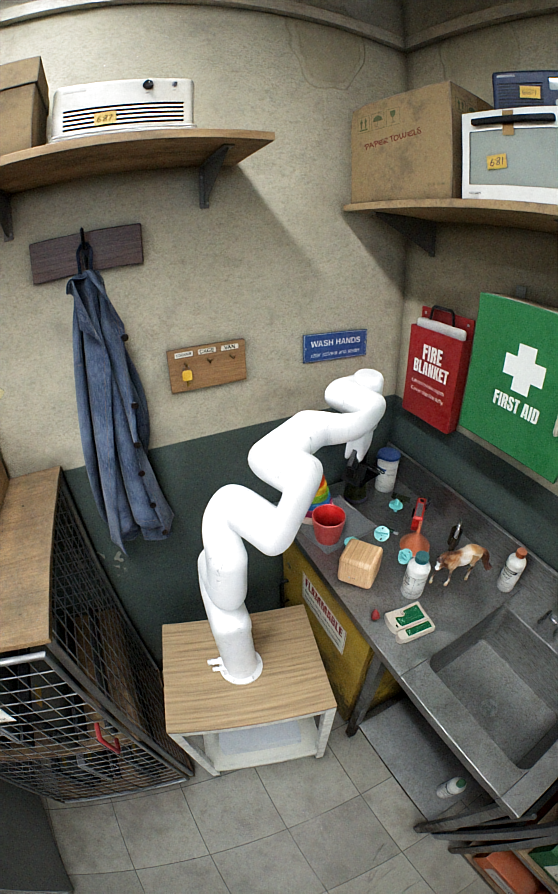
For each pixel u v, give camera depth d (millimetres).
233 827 909
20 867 378
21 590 534
